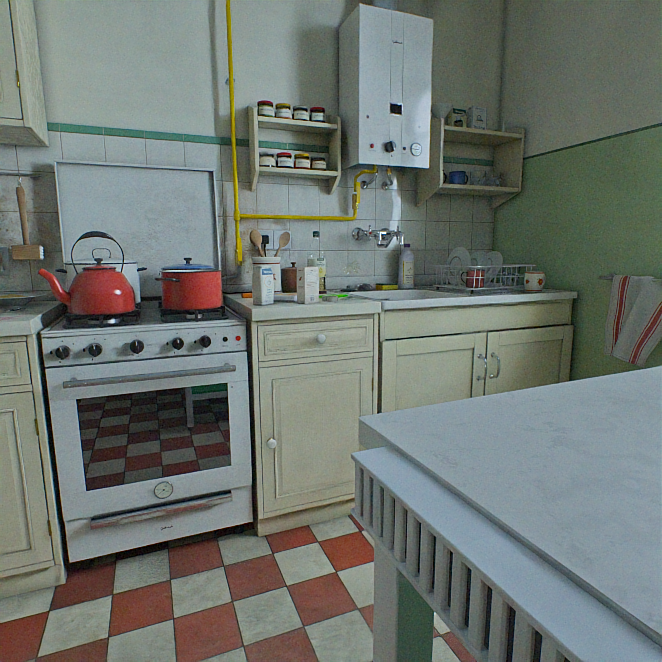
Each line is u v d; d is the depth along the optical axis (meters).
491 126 2.437
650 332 1.729
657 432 0.323
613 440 0.310
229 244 2.016
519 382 2.010
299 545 1.627
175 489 1.509
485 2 2.305
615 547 0.198
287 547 1.617
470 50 2.317
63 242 1.720
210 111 1.907
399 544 0.252
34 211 1.726
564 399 0.396
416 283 2.395
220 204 1.975
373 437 0.335
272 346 1.545
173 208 1.864
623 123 1.823
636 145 1.782
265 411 1.576
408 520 0.241
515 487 0.249
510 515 0.223
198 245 1.914
